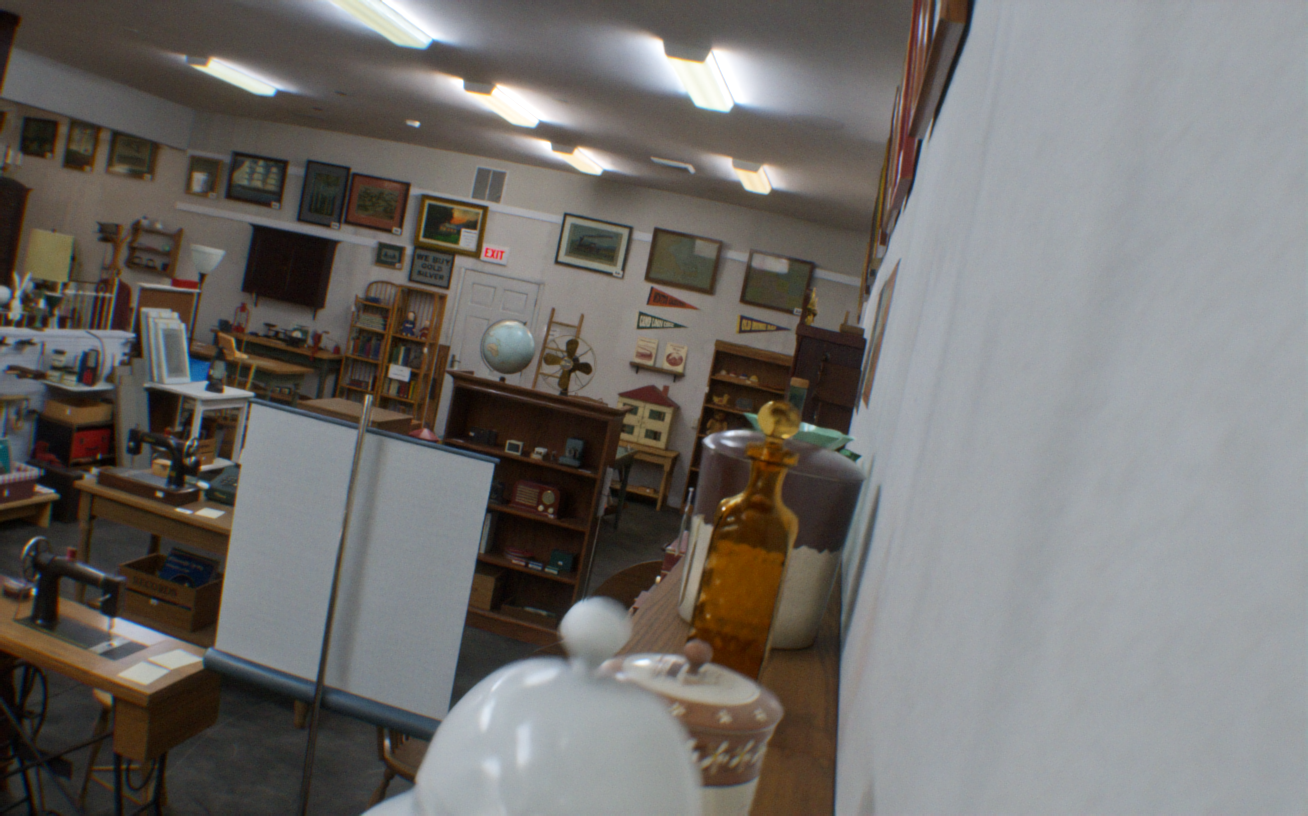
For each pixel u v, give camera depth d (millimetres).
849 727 926
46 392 7113
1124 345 292
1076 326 364
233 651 2972
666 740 265
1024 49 693
